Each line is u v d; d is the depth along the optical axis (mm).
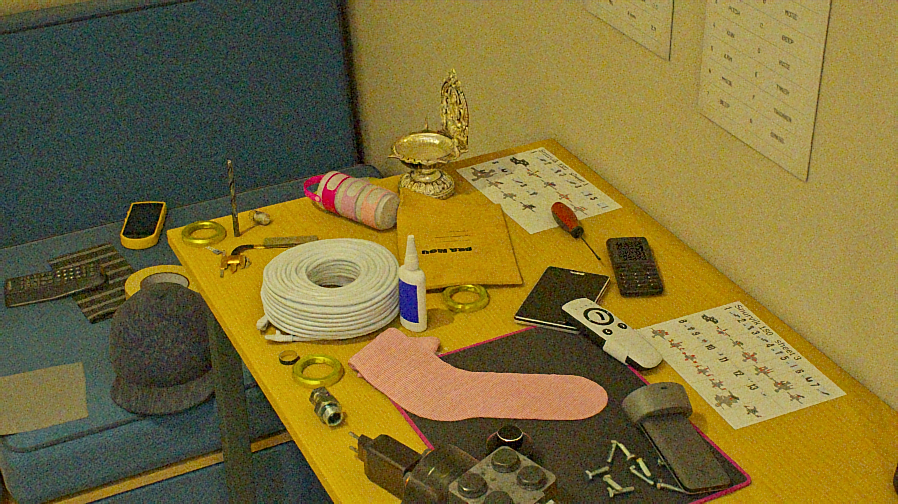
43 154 2567
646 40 1815
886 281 1507
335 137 2813
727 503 1417
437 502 1326
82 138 2589
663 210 1885
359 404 1564
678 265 1806
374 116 2791
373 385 1585
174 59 2617
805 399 1561
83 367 2194
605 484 1434
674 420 1489
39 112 2537
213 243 1864
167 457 2144
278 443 2244
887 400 1554
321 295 1653
